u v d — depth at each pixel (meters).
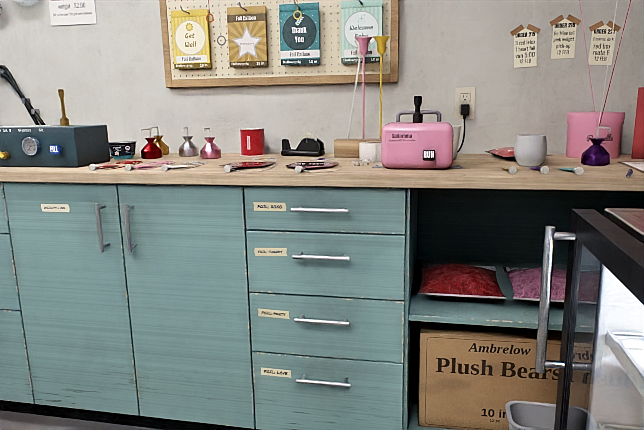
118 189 1.600
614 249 0.880
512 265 1.950
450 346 1.575
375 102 2.000
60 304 1.731
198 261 1.595
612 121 1.668
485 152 1.956
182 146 2.008
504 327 1.611
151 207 1.590
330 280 1.520
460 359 1.578
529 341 1.532
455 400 1.610
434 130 1.474
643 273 0.755
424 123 1.493
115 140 2.254
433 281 1.621
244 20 1.986
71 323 1.737
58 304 1.732
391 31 1.909
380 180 1.412
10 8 2.229
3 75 2.261
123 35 2.151
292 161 1.789
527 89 1.883
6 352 1.818
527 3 1.827
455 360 1.582
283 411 1.641
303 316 1.550
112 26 2.152
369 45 1.913
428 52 1.925
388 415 1.571
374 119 2.014
